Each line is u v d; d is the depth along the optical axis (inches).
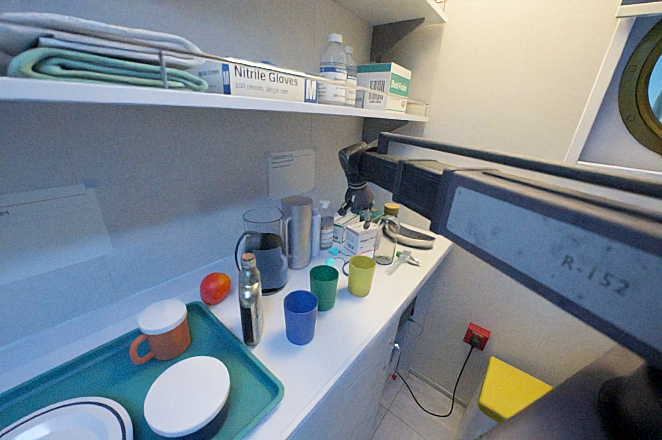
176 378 14.61
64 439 13.06
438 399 49.18
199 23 19.76
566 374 35.34
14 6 12.72
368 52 37.45
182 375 14.81
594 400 8.04
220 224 26.95
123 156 18.64
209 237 26.38
